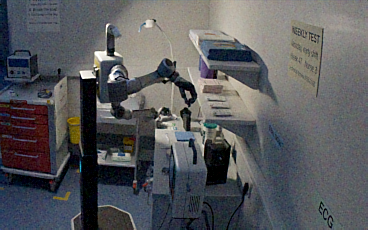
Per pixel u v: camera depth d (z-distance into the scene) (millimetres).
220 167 1886
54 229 2879
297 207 950
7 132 3434
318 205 789
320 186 801
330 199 727
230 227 1768
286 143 1145
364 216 575
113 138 3897
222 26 2636
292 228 960
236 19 2125
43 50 3897
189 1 3398
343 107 710
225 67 1598
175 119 2846
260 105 1546
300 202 932
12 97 3384
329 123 789
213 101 1935
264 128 1454
